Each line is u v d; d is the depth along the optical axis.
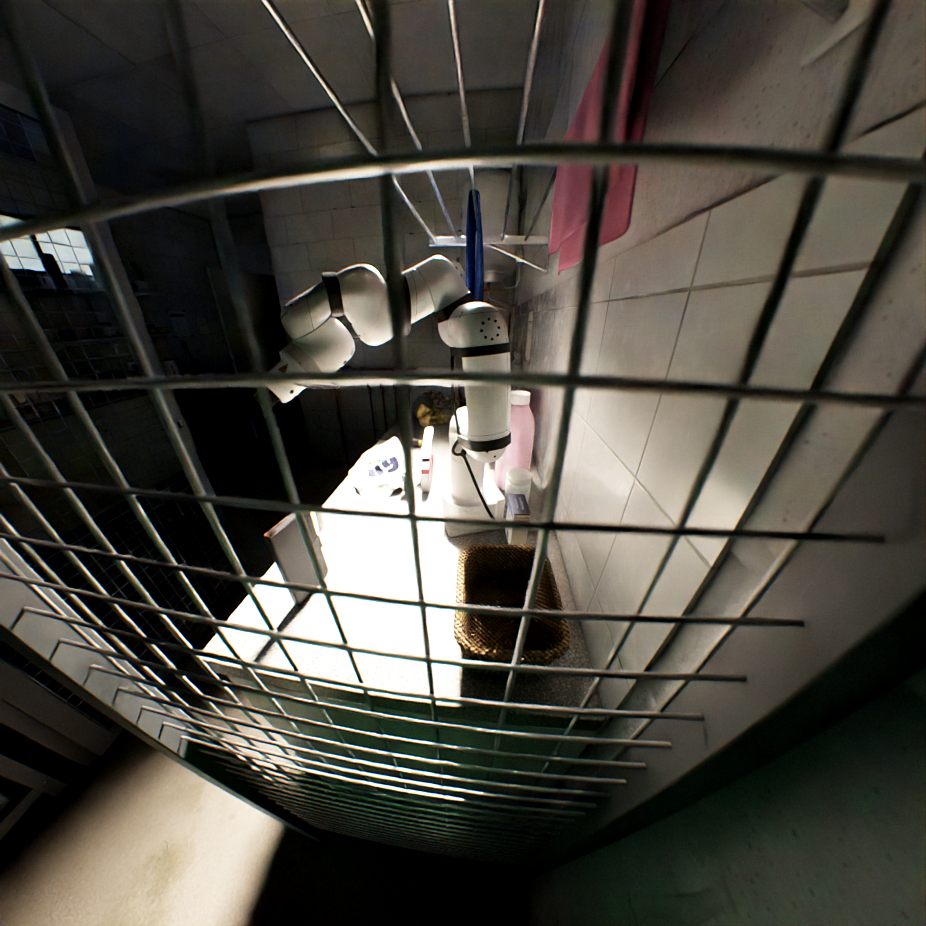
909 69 0.094
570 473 0.587
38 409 1.936
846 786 0.110
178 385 0.088
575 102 0.578
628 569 0.327
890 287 0.106
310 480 2.688
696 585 0.215
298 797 0.457
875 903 0.093
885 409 0.071
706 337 0.215
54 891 0.598
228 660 0.188
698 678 0.135
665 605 0.252
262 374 0.084
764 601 0.128
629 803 0.217
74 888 0.607
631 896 0.247
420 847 0.623
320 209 1.940
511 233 1.538
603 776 0.266
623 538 0.346
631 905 0.248
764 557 0.164
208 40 1.139
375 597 0.128
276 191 1.903
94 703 0.271
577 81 0.561
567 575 0.561
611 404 0.400
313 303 0.390
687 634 0.227
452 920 0.614
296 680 0.382
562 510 0.631
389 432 1.268
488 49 1.278
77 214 0.066
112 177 2.140
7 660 0.648
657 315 0.284
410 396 2.563
